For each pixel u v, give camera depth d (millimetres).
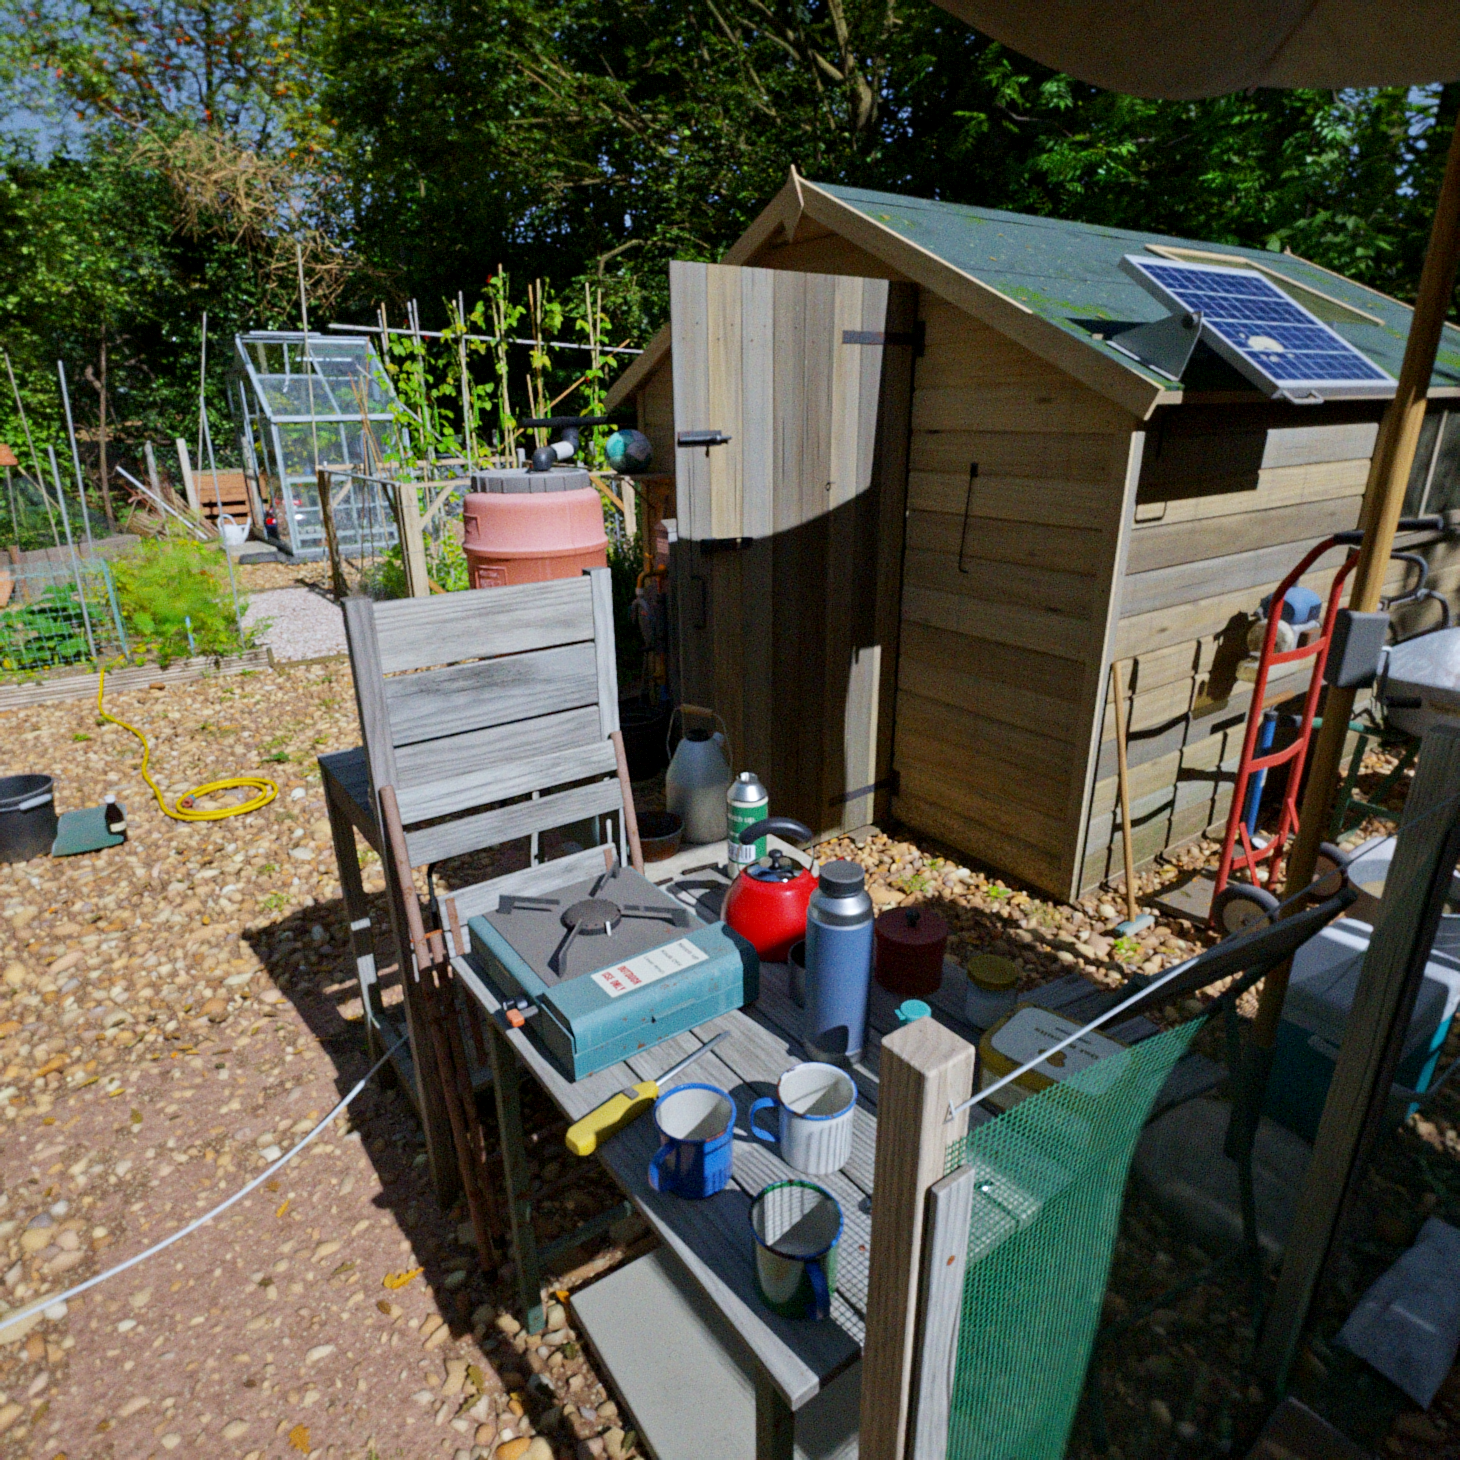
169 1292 1623
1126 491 2360
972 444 2724
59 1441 1392
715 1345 1476
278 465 8804
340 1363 1499
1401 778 3717
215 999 2416
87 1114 2035
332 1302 1601
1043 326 2328
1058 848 2784
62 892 3002
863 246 2745
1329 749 1476
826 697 2995
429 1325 1554
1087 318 2526
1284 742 3401
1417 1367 1426
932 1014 1204
